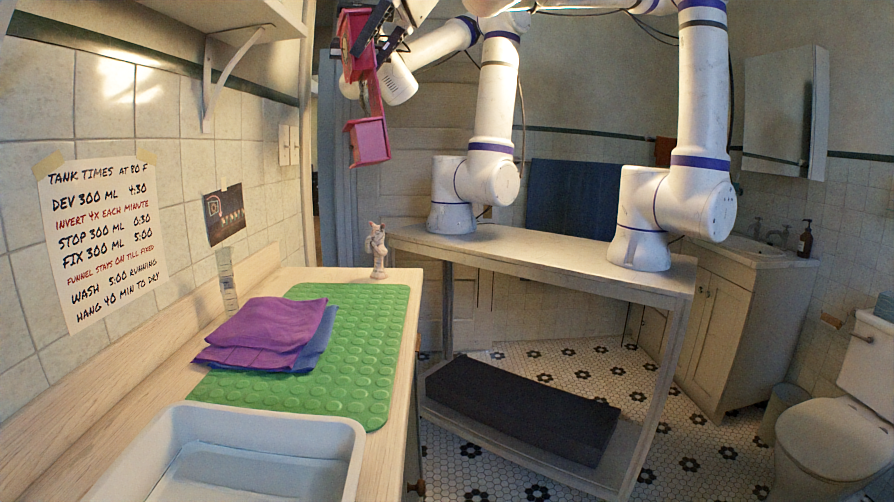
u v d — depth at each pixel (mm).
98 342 317
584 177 2046
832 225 1159
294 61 957
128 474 199
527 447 1228
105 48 293
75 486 192
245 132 715
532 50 1927
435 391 1486
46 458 196
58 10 211
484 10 653
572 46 1931
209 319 566
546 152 2074
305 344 487
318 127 2020
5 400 173
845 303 1076
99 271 327
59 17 216
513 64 1166
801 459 663
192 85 500
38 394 215
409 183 1942
